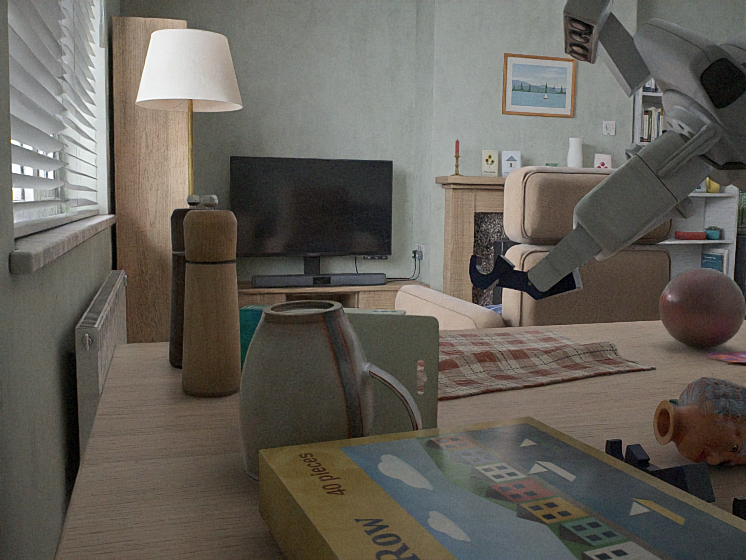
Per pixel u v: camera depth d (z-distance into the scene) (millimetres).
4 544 824
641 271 2168
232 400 634
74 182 2605
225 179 3996
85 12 2289
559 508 310
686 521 297
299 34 4025
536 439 400
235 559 351
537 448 385
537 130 4175
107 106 2723
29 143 1436
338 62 4104
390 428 520
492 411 604
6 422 860
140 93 2494
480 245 4117
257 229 3905
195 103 2781
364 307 3878
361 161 4028
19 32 1250
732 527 291
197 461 481
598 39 483
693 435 467
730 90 419
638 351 861
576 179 2091
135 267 2861
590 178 2104
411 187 4310
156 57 2460
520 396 659
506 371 741
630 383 708
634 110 4375
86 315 1442
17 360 937
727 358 814
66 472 1376
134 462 477
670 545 276
